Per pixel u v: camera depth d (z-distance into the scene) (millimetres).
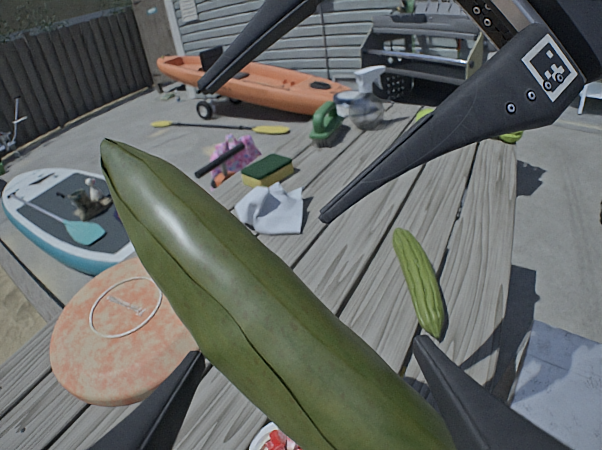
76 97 5587
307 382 75
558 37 94
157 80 5869
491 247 441
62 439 287
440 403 72
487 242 450
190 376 85
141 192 96
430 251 454
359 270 445
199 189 102
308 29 3466
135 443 57
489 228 473
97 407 319
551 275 1334
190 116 4207
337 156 742
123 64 6235
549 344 436
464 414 58
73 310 404
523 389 393
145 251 93
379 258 457
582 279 1275
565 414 348
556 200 1770
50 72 5044
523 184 1953
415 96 2001
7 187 2956
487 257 427
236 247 88
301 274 453
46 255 2036
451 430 64
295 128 3224
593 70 91
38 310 1475
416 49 3018
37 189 2693
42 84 4979
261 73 3787
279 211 538
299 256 487
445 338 341
